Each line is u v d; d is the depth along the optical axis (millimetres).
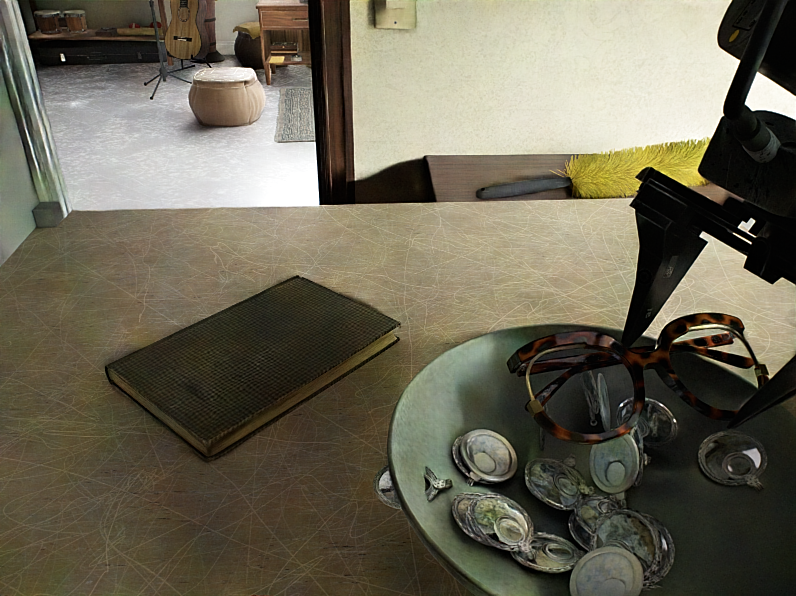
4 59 842
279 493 525
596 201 1030
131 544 483
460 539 435
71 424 590
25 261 846
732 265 856
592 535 430
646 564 404
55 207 929
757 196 275
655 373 566
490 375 569
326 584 456
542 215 983
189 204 3151
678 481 500
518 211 995
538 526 469
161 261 850
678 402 547
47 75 5288
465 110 1339
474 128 1359
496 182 1237
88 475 539
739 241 363
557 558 425
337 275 823
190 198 3212
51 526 495
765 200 273
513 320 741
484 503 450
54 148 928
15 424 589
